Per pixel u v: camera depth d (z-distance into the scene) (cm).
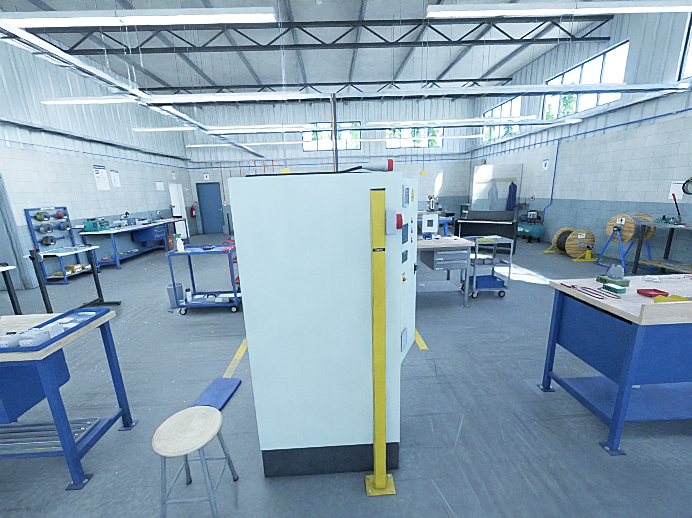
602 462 177.3
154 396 250.8
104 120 772.9
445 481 169.4
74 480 174.2
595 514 149.8
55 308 464.2
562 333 225.6
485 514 151.6
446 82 953.0
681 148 503.1
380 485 165.2
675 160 512.6
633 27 572.4
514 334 331.5
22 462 192.0
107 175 775.0
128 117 866.7
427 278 545.9
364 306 152.3
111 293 527.4
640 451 183.5
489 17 620.8
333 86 998.4
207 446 198.9
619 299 186.5
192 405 234.2
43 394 191.9
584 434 197.3
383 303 140.0
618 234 549.0
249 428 212.8
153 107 476.0
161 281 590.5
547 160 813.1
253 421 219.2
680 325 166.0
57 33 620.4
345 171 143.0
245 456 190.3
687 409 190.4
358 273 148.1
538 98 833.2
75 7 538.8
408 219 234.7
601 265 585.0
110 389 262.1
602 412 190.5
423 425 209.7
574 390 212.1
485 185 927.3
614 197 625.8
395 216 128.8
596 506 153.4
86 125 713.4
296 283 148.1
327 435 169.9
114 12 283.1
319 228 142.1
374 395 151.6
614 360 184.1
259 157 1166.5
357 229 142.9
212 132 638.1
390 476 172.5
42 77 608.9
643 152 564.2
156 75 853.7
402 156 1237.1
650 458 178.7
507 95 448.2
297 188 137.5
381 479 164.2
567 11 302.4
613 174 625.8
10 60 548.1
